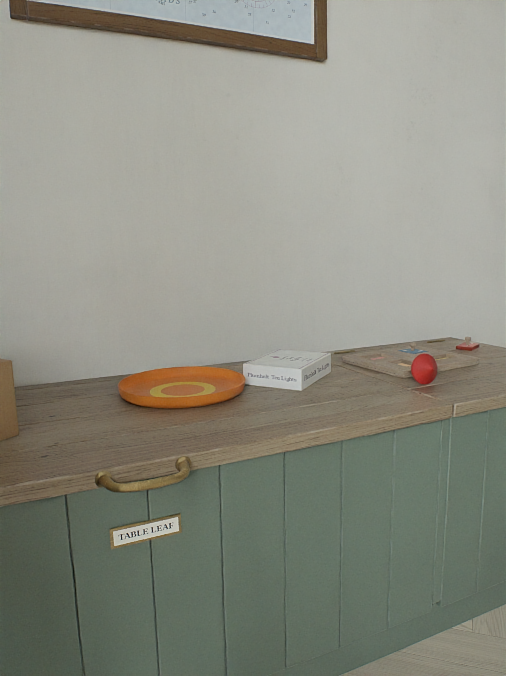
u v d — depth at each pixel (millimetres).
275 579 779
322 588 820
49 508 626
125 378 989
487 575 987
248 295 1243
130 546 676
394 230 1395
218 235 1191
